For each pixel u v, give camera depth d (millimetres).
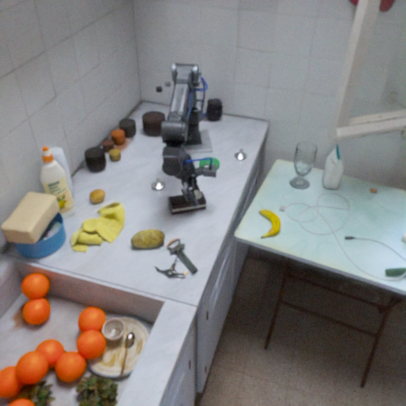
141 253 1275
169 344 1042
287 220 1638
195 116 1645
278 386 1898
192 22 1724
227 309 2007
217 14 1673
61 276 1225
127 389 954
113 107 1776
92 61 1546
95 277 1202
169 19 1745
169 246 1298
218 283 1537
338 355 2018
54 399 1028
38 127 1324
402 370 1962
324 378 1928
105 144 1667
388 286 1400
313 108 1796
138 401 933
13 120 1208
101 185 1531
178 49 1816
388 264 1468
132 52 1841
